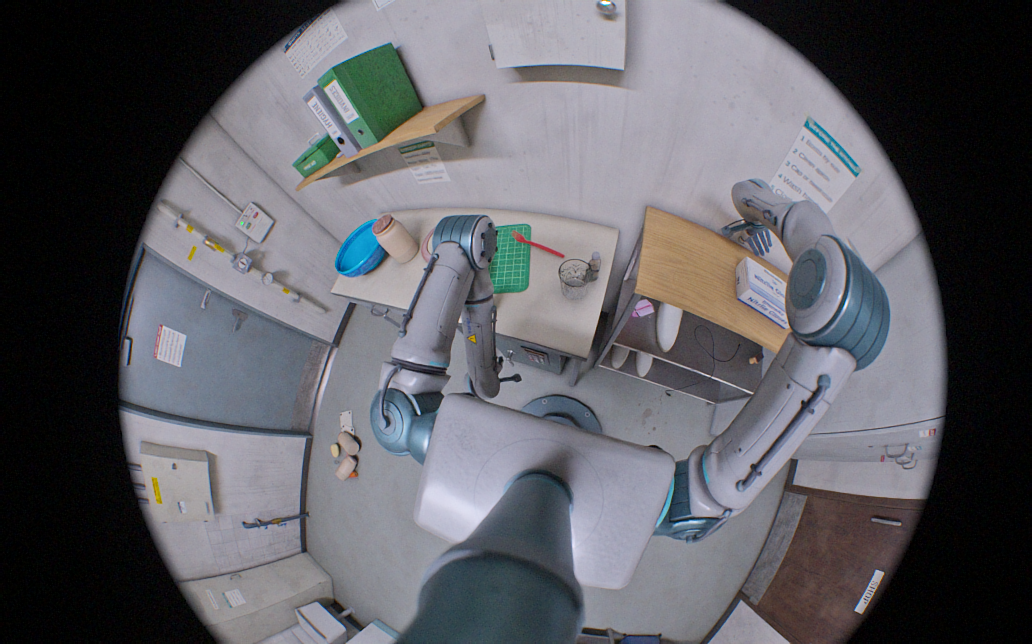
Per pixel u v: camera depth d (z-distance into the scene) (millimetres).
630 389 1315
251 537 652
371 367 1560
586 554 186
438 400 327
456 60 206
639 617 944
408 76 232
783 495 952
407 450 272
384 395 259
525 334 669
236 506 602
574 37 116
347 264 784
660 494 191
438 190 742
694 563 998
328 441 1486
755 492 144
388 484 1356
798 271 97
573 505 199
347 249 774
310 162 344
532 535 86
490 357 517
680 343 863
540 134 440
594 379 1353
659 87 201
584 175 547
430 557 1214
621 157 441
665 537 1087
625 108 293
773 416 126
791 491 887
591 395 1336
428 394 313
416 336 282
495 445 221
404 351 275
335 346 1632
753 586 725
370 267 740
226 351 650
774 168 215
